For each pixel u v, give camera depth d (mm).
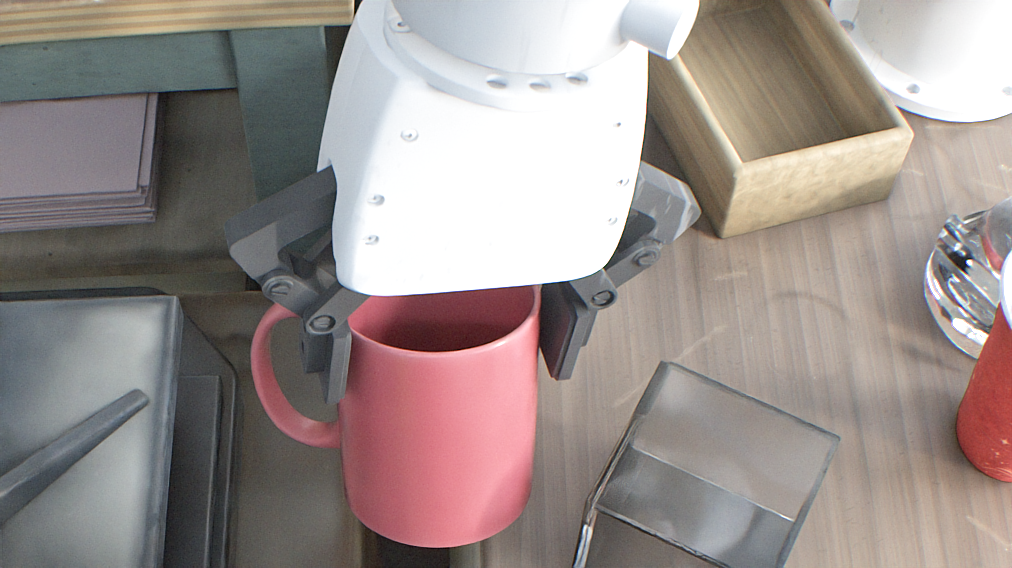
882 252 662
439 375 511
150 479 732
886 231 667
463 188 430
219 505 847
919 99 689
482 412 526
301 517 908
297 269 489
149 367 762
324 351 515
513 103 386
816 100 698
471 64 392
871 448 617
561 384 651
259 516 912
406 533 571
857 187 660
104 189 1134
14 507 726
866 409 626
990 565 586
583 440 637
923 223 667
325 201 452
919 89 693
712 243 676
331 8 797
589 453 634
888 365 635
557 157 423
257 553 901
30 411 759
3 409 762
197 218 1179
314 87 885
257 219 462
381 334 586
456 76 388
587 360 655
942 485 605
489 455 542
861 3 711
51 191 1140
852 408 627
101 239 1182
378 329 583
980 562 587
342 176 439
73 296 928
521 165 423
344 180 438
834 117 692
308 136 928
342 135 432
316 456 926
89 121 1170
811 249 668
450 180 426
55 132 1169
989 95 685
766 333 650
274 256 471
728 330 653
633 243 492
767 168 633
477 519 564
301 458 926
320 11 800
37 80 904
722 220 663
